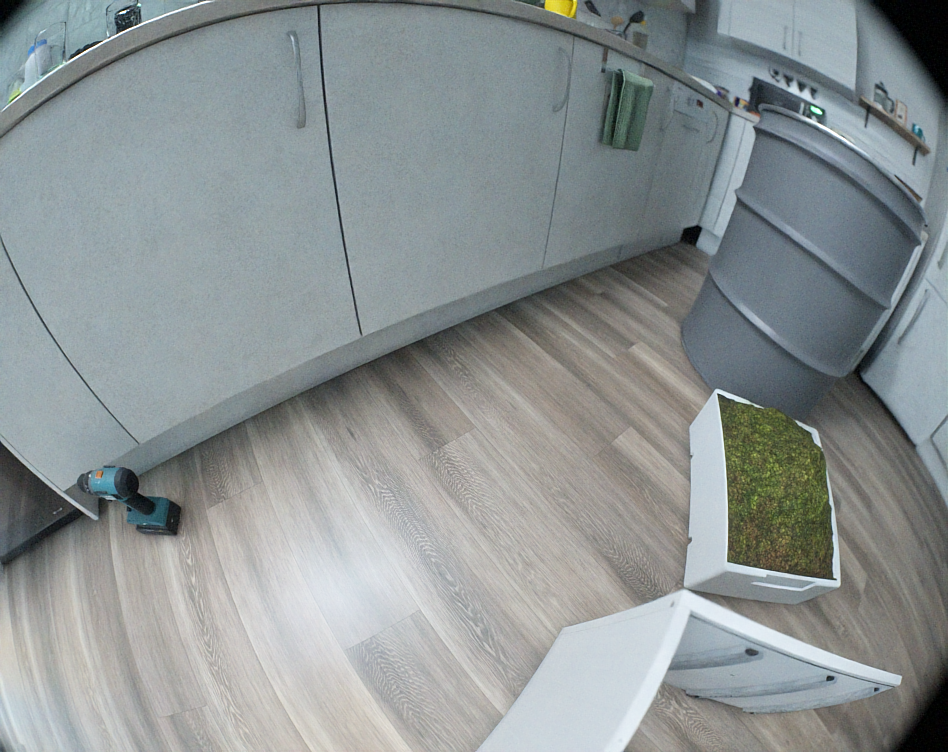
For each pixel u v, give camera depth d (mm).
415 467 778
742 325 774
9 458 355
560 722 263
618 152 873
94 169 269
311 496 722
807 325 589
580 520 691
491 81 544
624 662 253
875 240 330
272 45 313
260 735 372
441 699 461
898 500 546
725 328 840
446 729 421
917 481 557
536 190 821
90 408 478
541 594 591
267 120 403
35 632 317
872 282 391
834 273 463
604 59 596
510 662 506
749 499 521
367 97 463
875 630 294
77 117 192
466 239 813
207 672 438
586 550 646
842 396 921
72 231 298
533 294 1228
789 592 436
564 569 622
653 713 399
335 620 552
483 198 755
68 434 460
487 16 423
